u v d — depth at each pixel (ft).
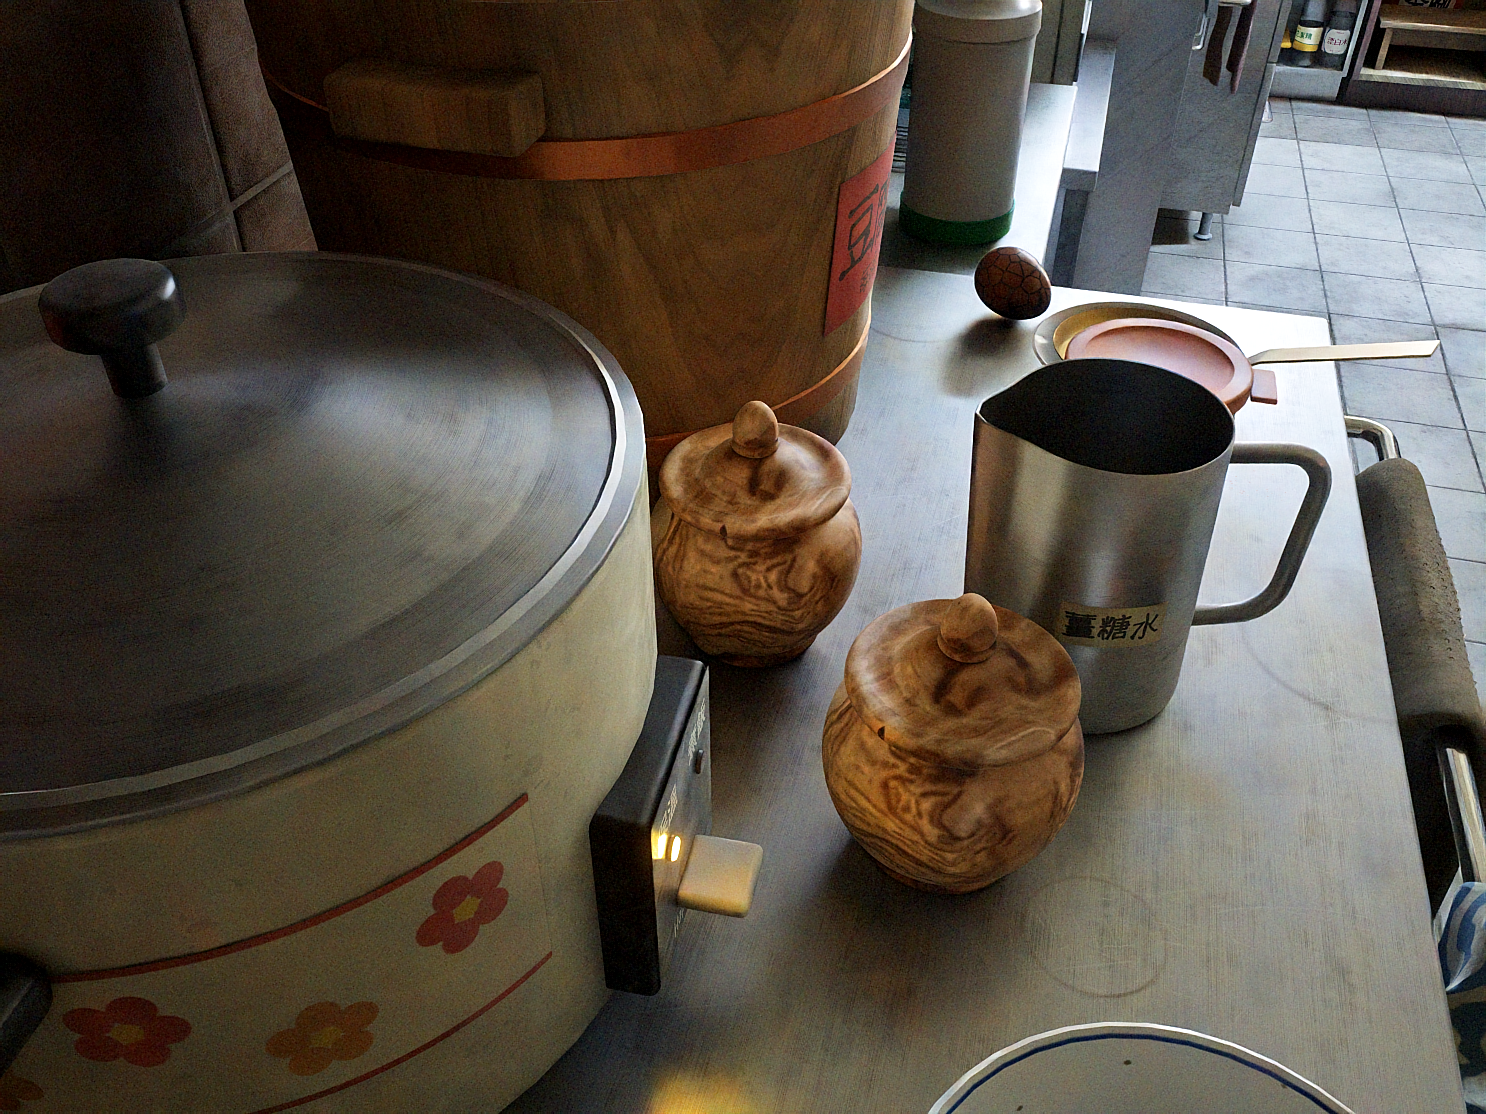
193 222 2.252
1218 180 9.155
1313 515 1.712
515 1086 1.269
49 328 1.057
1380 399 7.731
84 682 0.922
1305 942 1.514
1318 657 1.900
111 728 0.901
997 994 1.460
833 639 1.930
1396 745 1.762
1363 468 7.156
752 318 1.948
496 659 0.973
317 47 1.705
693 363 1.949
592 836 1.197
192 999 0.977
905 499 2.212
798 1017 1.437
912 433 2.375
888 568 2.064
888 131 2.015
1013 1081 1.014
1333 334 8.363
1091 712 1.743
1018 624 1.525
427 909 1.042
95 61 1.970
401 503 1.069
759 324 1.961
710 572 1.724
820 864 1.603
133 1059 1.008
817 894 1.567
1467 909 1.725
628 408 1.251
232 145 2.320
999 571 1.708
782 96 1.737
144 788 0.868
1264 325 2.703
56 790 0.859
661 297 1.859
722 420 2.045
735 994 1.459
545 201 1.738
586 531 1.087
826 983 1.471
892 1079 1.379
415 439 1.130
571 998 1.283
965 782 1.404
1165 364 1.977
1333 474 2.272
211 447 1.068
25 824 0.847
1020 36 3.008
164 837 0.874
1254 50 8.589
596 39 1.594
